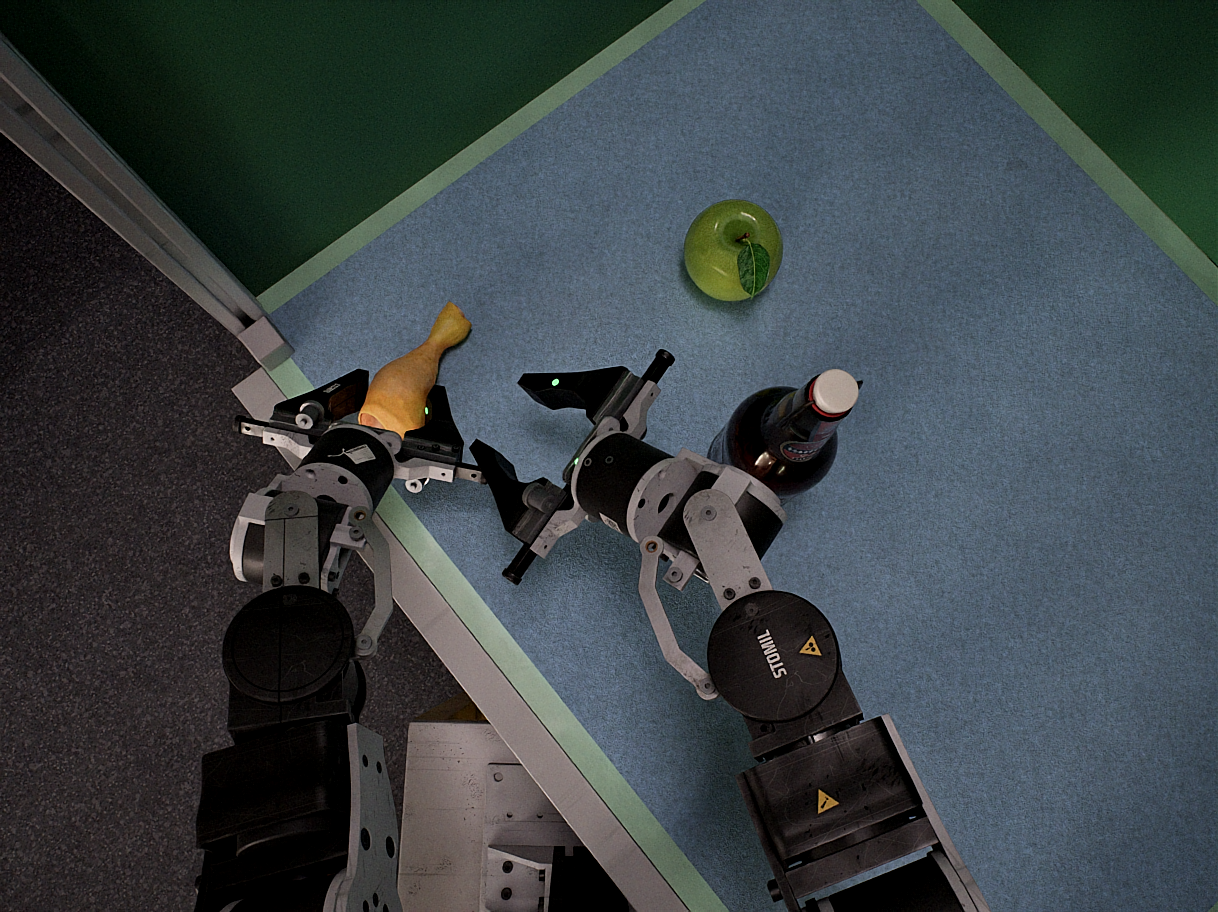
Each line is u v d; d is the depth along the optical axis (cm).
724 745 67.2
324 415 62.3
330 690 44.4
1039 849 66.6
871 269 75.5
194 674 135.4
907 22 80.5
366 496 55.5
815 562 70.3
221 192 59.9
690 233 70.0
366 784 43.2
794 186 76.8
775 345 73.8
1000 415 73.3
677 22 79.6
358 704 50.7
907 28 80.3
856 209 76.5
